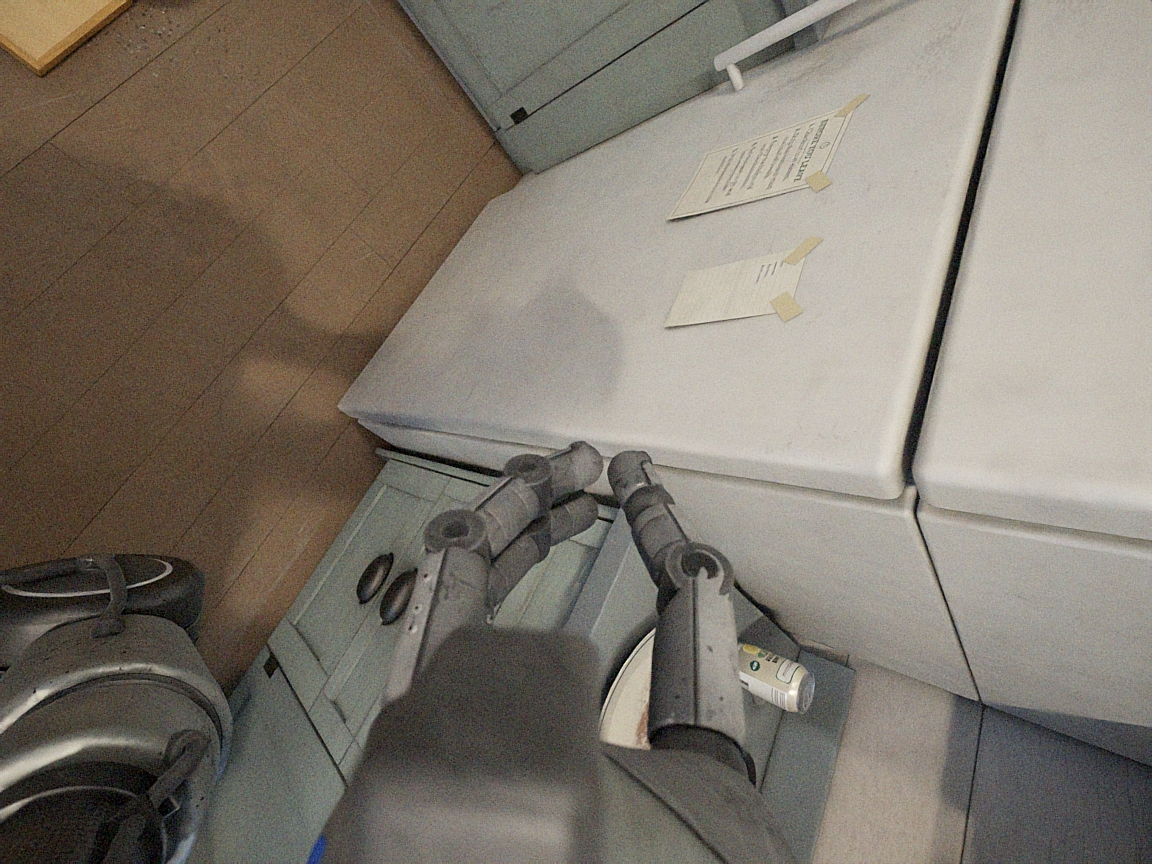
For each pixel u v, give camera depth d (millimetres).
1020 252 357
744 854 78
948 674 696
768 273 506
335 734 737
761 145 661
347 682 804
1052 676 512
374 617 849
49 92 840
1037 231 359
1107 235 327
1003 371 318
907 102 532
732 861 77
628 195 835
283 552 1135
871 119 553
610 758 89
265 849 699
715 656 118
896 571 461
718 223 619
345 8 1149
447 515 139
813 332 429
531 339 744
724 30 915
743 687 718
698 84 1017
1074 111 399
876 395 360
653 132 935
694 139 806
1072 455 271
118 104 899
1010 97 449
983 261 371
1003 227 377
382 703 101
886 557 444
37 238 841
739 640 776
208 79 985
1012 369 315
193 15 963
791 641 923
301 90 1098
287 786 747
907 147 492
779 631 882
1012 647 493
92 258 889
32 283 841
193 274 989
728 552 673
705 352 497
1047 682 535
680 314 551
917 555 412
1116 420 269
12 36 804
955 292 374
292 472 1137
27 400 846
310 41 1104
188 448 1002
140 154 923
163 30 934
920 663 715
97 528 917
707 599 131
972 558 372
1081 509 269
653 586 606
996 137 433
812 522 453
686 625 125
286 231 1097
